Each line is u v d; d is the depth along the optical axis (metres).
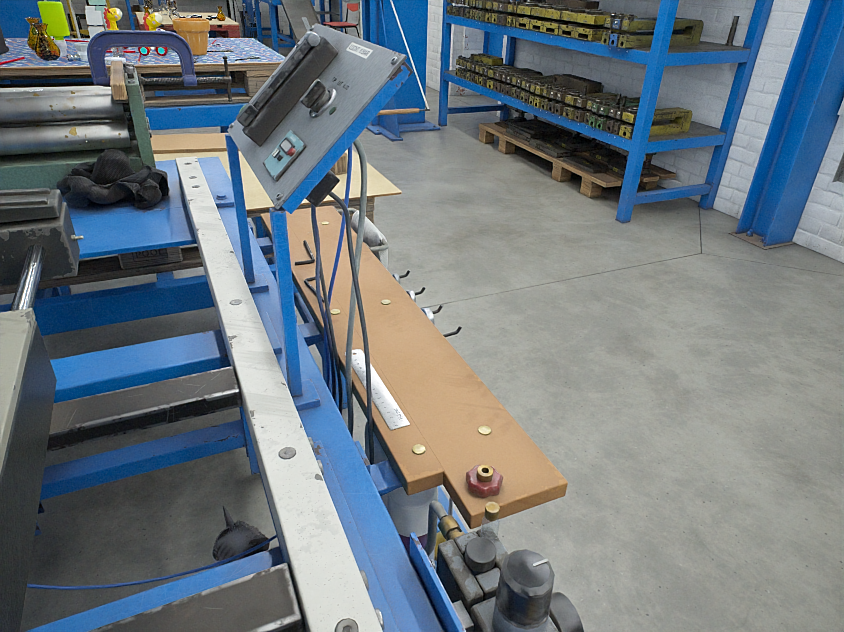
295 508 0.491
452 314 2.446
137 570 1.392
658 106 3.892
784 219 3.102
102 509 1.540
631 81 4.067
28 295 0.679
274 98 0.681
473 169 4.200
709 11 3.437
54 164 1.200
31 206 0.778
